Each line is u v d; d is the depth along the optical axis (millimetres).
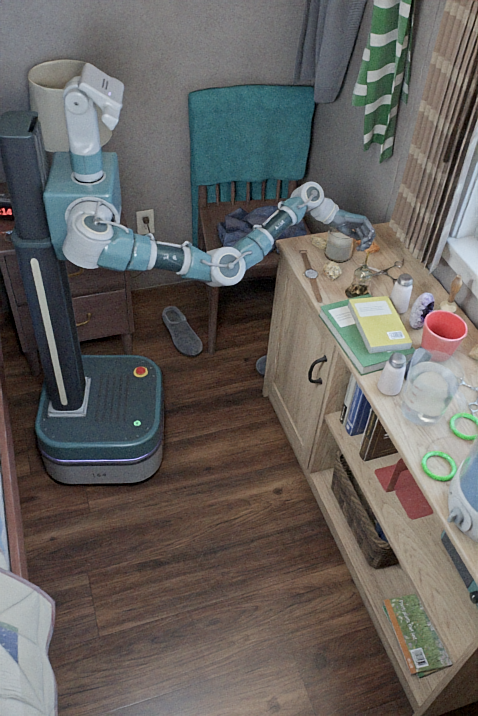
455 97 1561
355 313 1727
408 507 1761
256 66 2372
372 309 1740
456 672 1476
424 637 1825
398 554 1667
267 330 2785
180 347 2649
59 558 2034
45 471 2248
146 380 2237
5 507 1782
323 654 1874
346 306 1779
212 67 2324
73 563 2025
